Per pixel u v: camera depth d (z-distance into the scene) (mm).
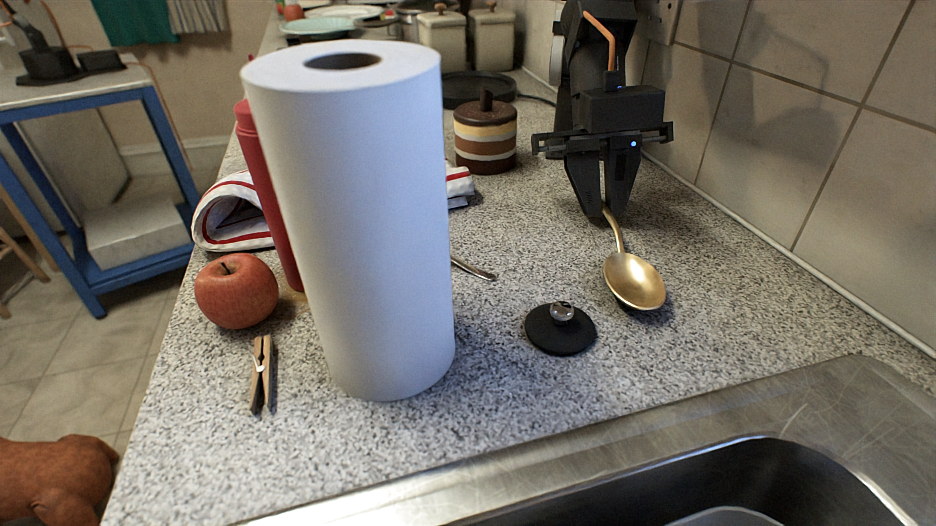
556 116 664
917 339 379
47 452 1113
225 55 2525
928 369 361
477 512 279
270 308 405
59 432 1377
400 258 275
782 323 403
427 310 313
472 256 490
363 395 345
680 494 333
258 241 503
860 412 329
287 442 321
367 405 344
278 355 385
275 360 380
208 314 385
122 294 1874
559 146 514
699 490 338
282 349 390
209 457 314
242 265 394
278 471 305
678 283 448
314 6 1705
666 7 578
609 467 300
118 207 1927
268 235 509
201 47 2475
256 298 388
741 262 473
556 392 350
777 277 453
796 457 320
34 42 1447
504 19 977
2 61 1805
